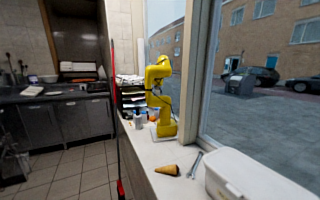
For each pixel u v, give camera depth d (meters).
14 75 1.751
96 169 1.670
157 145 0.821
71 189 1.402
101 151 2.016
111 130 2.264
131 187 1.379
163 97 0.848
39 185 1.448
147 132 0.977
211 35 0.639
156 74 0.791
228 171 0.435
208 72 0.700
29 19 1.831
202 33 0.638
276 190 0.369
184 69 0.693
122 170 1.656
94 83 1.980
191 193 0.516
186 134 0.796
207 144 0.758
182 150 0.774
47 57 2.031
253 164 0.465
